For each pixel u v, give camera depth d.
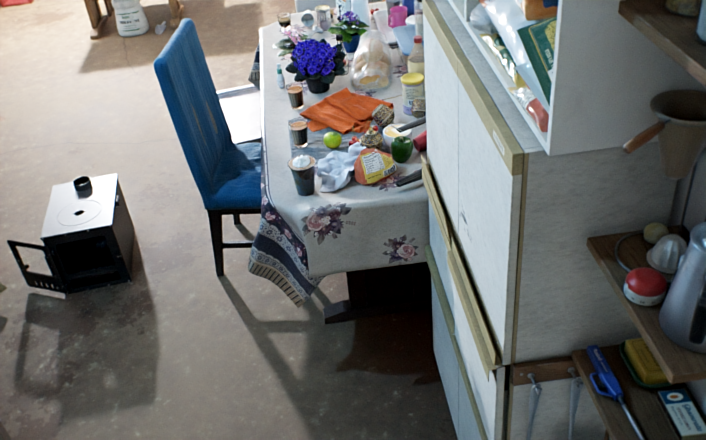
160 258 3.592
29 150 4.657
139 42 6.024
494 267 1.538
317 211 2.373
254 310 3.215
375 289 3.043
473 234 1.713
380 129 2.797
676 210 1.398
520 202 1.334
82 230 3.251
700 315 1.018
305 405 2.755
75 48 6.056
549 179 1.307
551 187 1.318
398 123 2.824
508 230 1.376
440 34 1.778
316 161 2.650
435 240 2.339
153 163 4.365
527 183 1.308
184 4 6.701
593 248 1.343
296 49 3.020
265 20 6.154
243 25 6.109
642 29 1.034
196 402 2.819
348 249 2.484
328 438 2.622
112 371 2.998
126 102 5.100
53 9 6.959
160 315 3.249
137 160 4.413
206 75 3.232
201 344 3.075
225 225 3.767
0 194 4.245
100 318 3.273
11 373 3.046
